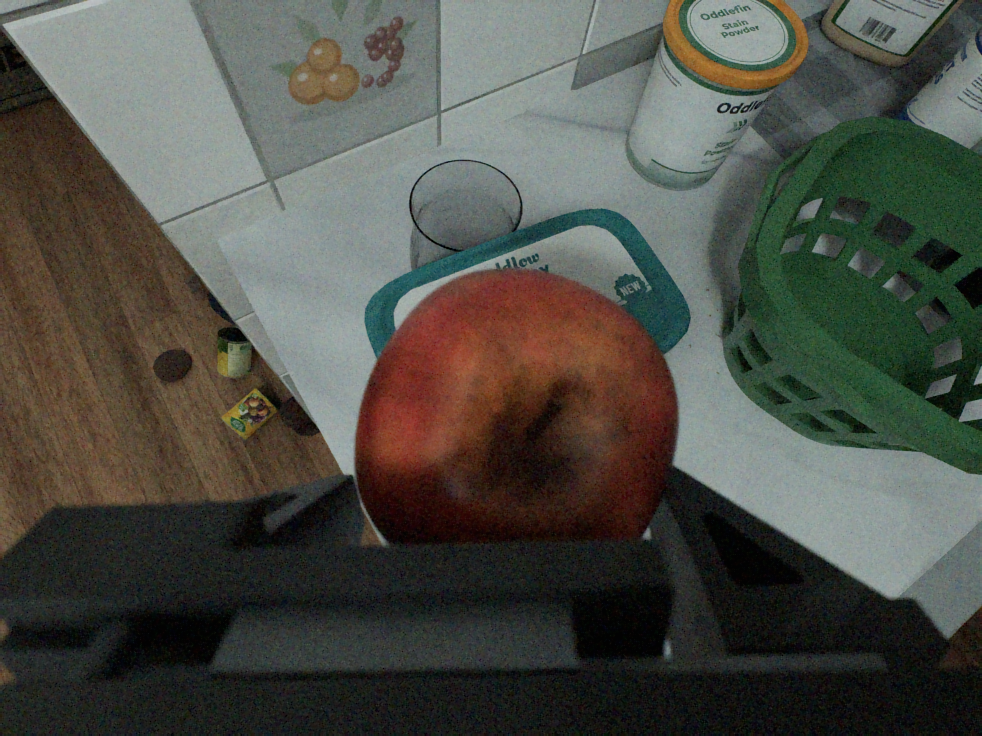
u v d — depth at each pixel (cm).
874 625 8.1
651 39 54.0
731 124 42.5
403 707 5.0
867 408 29.7
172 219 40.3
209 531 7.2
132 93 31.3
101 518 7.5
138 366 132.0
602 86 54.5
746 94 39.7
